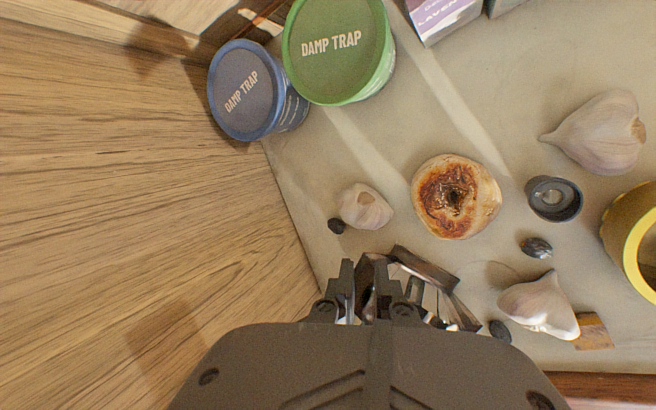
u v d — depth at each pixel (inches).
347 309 5.05
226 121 12.65
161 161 10.79
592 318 10.86
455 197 12.31
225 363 2.97
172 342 9.37
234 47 11.42
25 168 7.47
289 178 15.97
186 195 11.31
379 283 5.29
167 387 8.89
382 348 2.94
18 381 6.40
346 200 12.66
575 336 10.10
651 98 8.91
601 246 10.50
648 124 9.09
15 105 7.64
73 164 8.39
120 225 9.01
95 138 9.08
